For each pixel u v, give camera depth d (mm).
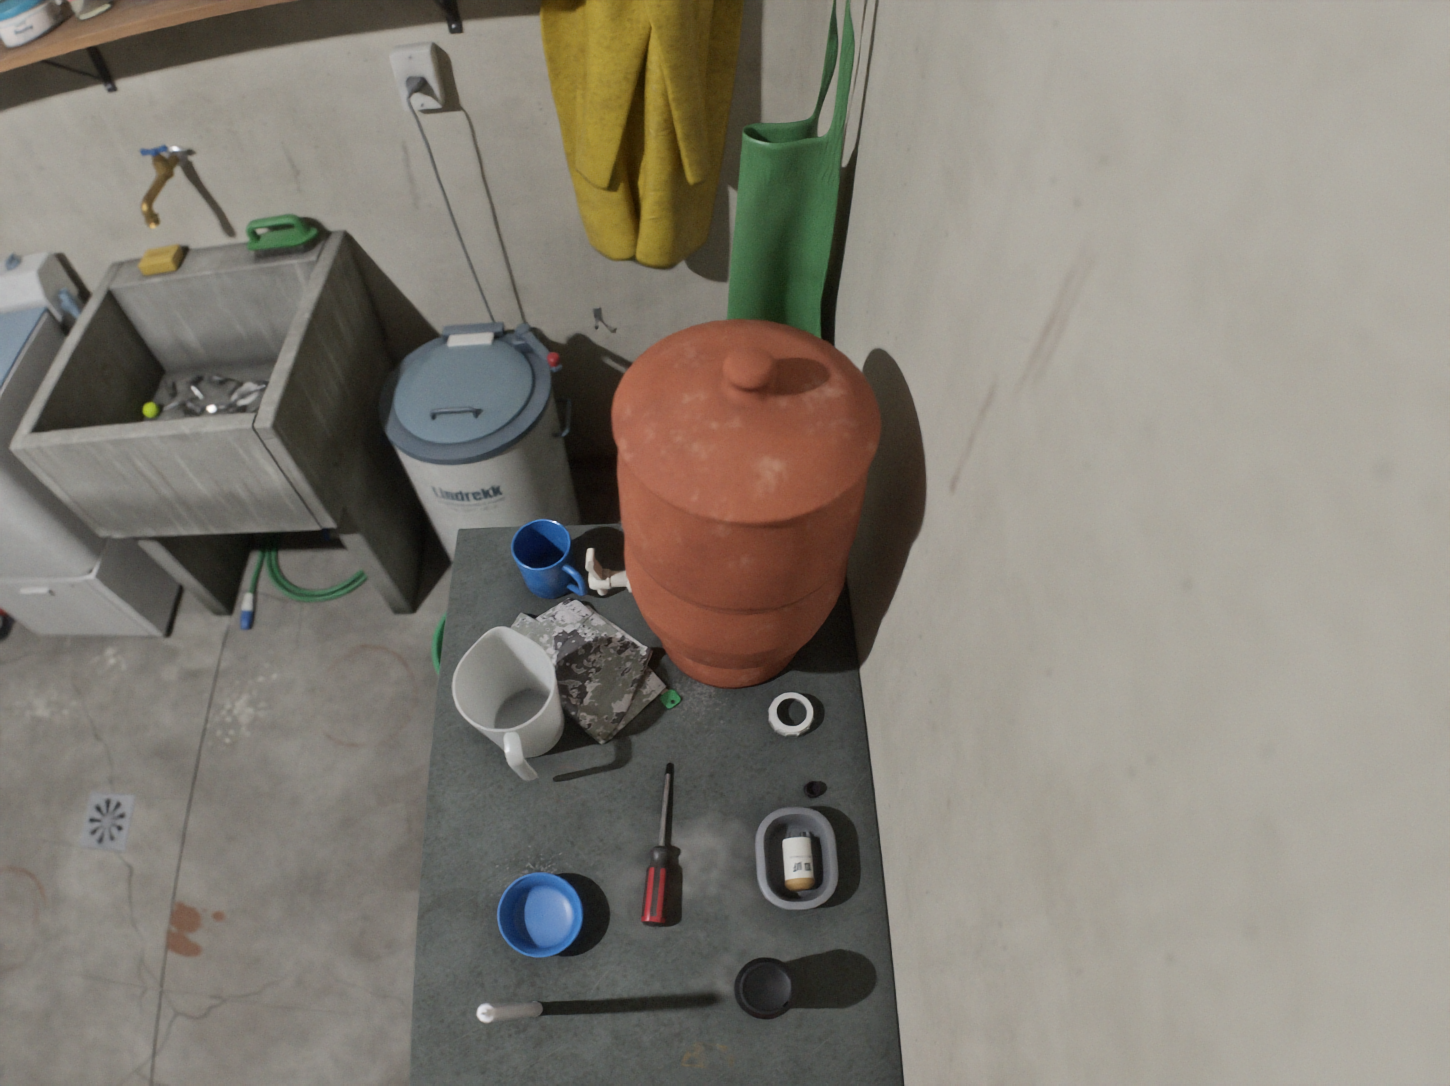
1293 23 223
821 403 694
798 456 667
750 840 946
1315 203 233
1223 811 302
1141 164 343
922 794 772
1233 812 295
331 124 1348
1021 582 531
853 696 1046
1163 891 343
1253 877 277
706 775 989
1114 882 392
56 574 1639
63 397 1375
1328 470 242
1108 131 369
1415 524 202
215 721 1863
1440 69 166
